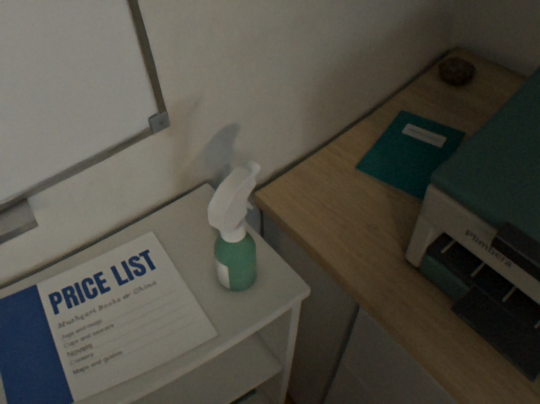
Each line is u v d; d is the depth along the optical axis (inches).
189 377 28.17
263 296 20.86
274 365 26.47
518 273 13.72
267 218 32.41
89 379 20.35
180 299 22.52
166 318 21.86
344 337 26.65
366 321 21.97
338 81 30.59
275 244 32.76
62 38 21.68
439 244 19.31
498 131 17.61
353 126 32.36
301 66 28.49
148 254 25.82
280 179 31.22
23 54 21.41
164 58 24.58
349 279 22.75
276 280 21.30
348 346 25.01
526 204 14.06
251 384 26.01
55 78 22.47
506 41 28.71
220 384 26.88
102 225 28.62
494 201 15.05
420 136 28.30
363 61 30.74
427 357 17.05
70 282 26.02
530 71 27.20
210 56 25.55
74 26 21.61
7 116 22.53
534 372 11.93
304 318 32.33
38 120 23.18
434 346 17.26
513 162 15.90
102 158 25.24
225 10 24.54
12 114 22.57
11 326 24.60
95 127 24.48
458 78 29.96
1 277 27.95
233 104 27.77
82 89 23.21
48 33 21.35
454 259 18.21
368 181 27.70
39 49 21.55
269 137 30.37
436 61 35.00
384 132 30.20
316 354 32.33
